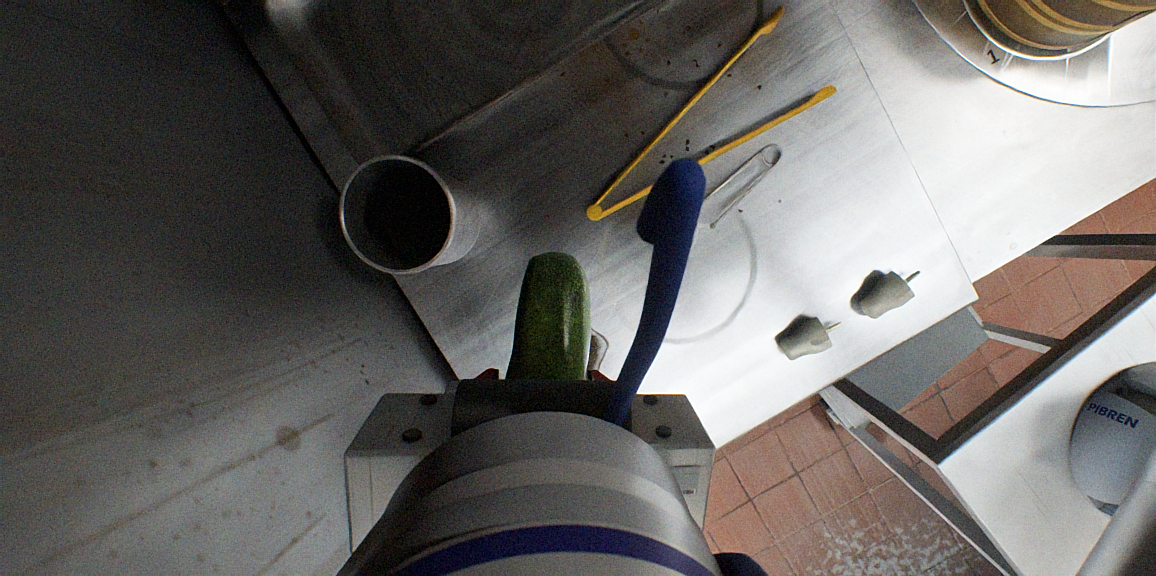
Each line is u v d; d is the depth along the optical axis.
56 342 0.239
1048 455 0.596
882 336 0.567
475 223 0.522
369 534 0.132
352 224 0.466
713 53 0.530
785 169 0.544
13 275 0.237
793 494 1.495
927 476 1.497
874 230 0.553
